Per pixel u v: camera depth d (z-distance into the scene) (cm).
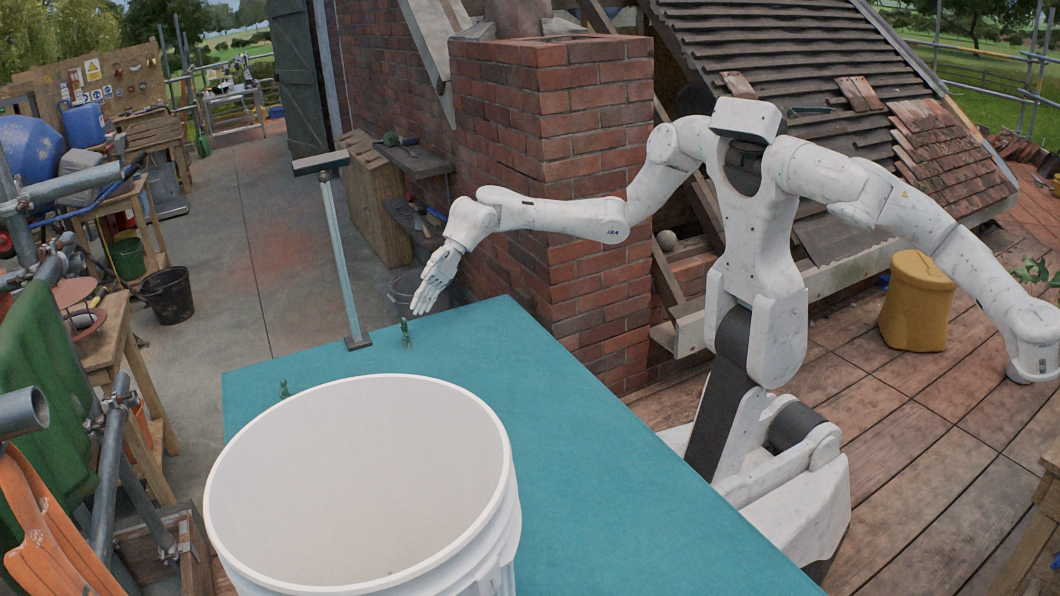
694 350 239.5
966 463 191.6
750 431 138.9
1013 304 77.1
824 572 153.0
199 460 224.4
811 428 155.9
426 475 75.0
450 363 134.8
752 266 120.0
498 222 149.1
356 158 375.2
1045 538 88.2
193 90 858.4
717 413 139.2
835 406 231.5
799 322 125.1
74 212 274.8
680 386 253.3
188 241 458.4
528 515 94.0
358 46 387.3
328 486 72.0
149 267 380.3
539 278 222.3
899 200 93.2
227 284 376.7
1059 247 351.1
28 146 247.5
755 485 144.3
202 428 243.1
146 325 331.6
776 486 150.3
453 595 47.8
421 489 76.2
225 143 825.0
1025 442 194.8
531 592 80.7
